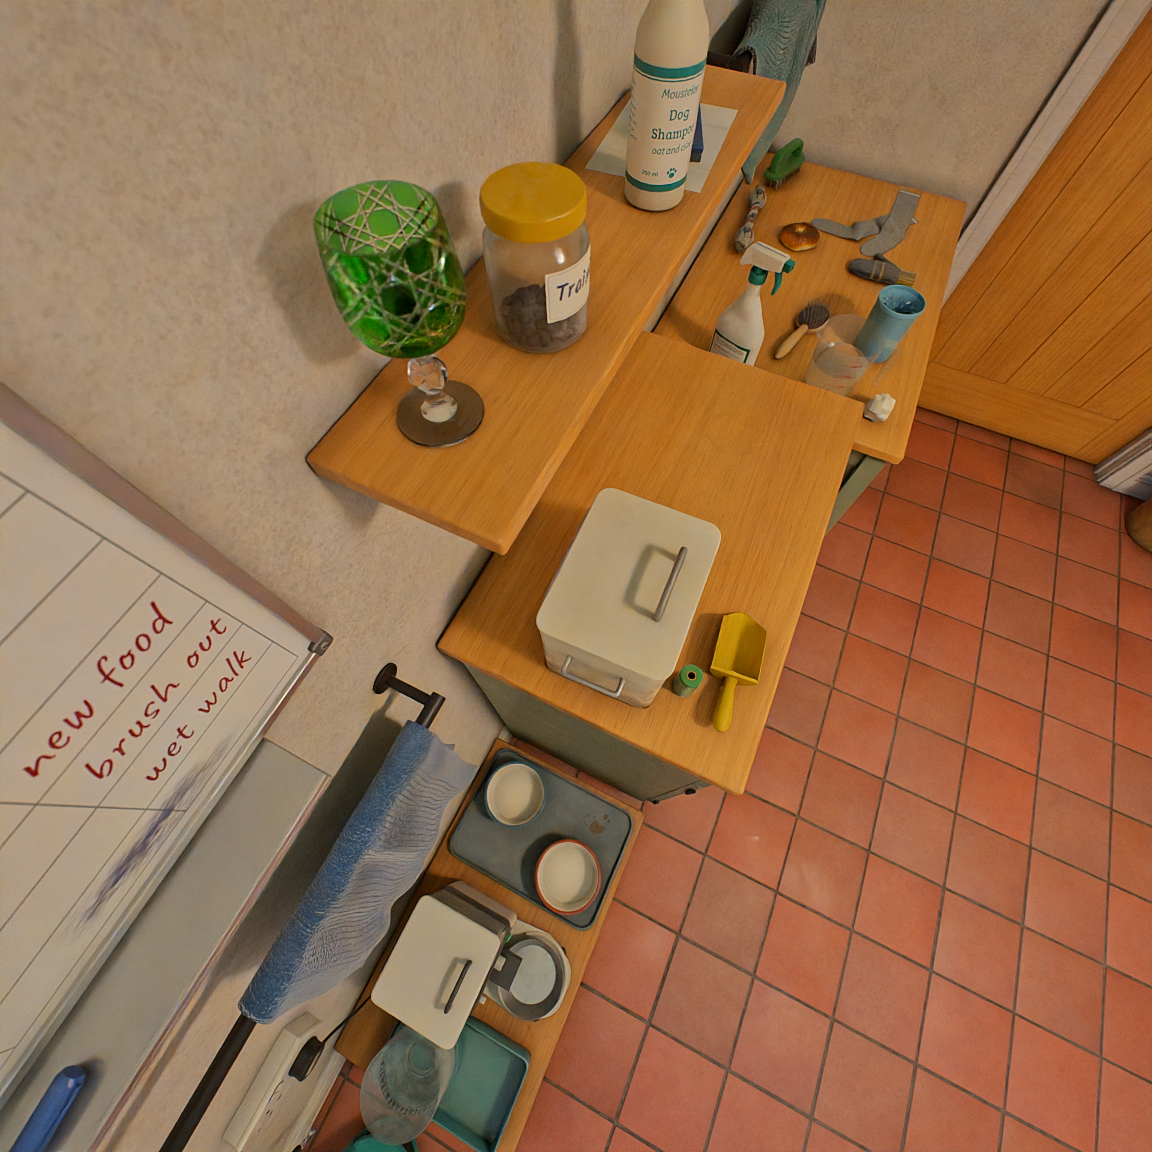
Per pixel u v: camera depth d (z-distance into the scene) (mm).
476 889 1264
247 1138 765
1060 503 1918
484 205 352
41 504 241
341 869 558
